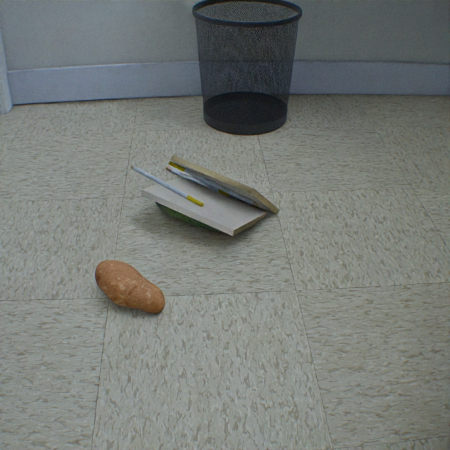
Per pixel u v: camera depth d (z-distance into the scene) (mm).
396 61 1575
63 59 1516
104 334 864
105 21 1463
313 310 908
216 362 820
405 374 798
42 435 712
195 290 946
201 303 921
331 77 1583
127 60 1533
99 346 843
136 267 993
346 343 849
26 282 958
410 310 905
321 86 1598
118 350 837
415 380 788
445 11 1494
